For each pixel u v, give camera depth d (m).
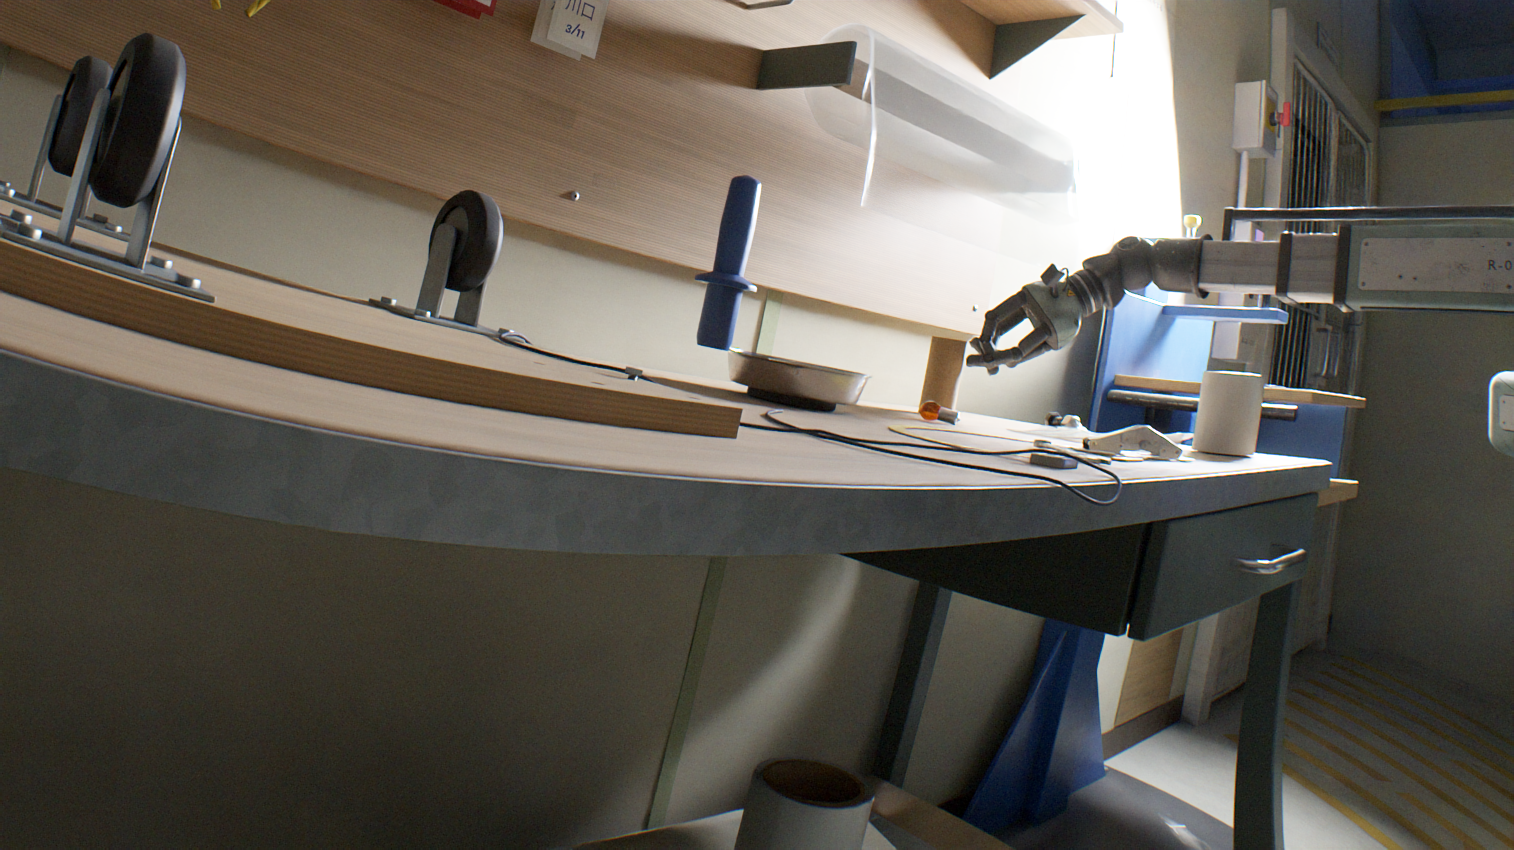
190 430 0.249
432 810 0.804
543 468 0.324
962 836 1.021
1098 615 0.656
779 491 0.393
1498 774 1.992
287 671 0.747
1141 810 1.448
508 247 0.970
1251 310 1.517
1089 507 0.563
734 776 1.060
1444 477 2.828
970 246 1.442
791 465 0.450
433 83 0.922
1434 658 2.657
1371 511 2.970
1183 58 2.081
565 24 0.959
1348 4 3.284
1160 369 1.634
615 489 0.341
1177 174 2.007
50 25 0.698
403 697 0.814
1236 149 2.252
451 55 0.938
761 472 0.407
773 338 1.184
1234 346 2.052
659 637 1.021
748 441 0.522
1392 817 1.645
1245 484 0.761
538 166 0.986
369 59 0.883
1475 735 2.174
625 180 1.053
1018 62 1.578
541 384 0.445
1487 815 1.783
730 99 1.162
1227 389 0.993
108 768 0.634
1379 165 3.479
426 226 0.916
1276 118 2.195
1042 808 1.369
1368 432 3.103
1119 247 1.202
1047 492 0.530
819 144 1.251
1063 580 0.692
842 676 1.204
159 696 0.668
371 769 0.775
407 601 0.839
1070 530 0.546
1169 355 1.663
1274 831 0.834
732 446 0.484
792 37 1.240
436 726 0.828
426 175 0.906
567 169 1.008
